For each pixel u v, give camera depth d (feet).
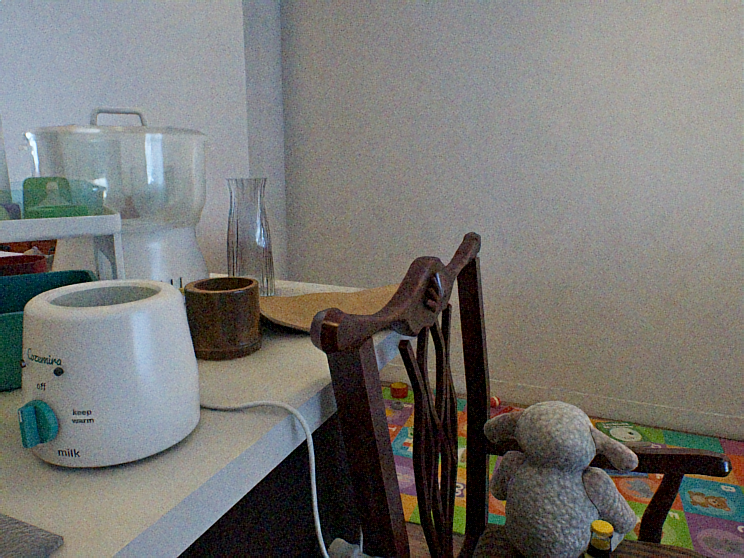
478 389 3.406
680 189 7.332
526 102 7.863
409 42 8.335
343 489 2.184
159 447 1.466
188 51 8.653
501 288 8.537
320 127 9.179
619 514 2.839
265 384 1.964
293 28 9.016
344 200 9.274
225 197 8.928
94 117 2.897
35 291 2.445
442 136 8.424
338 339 1.684
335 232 9.459
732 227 7.186
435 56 8.227
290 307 2.886
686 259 7.469
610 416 8.235
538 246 8.196
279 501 1.724
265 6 8.663
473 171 8.348
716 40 6.853
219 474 1.425
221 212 9.017
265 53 8.777
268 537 1.681
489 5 7.796
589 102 7.550
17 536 1.139
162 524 1.244
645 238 7.615
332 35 8.782
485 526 3.549
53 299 1.509
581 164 7.745
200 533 1.373
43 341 1.356
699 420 7.765
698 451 3.253
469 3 7.894
